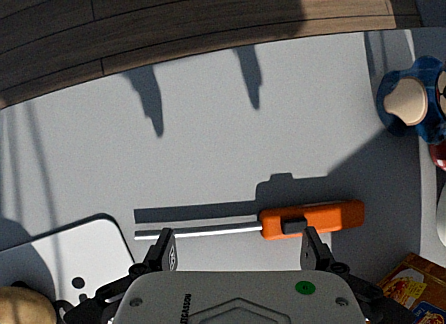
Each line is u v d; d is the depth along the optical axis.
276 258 0.278
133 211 0.258
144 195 0.258
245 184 0.269
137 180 0.257
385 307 0.116
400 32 0.283
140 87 0.252
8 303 0.200
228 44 0.953
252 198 0.271
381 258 0.295
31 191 0.244
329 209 0.259
